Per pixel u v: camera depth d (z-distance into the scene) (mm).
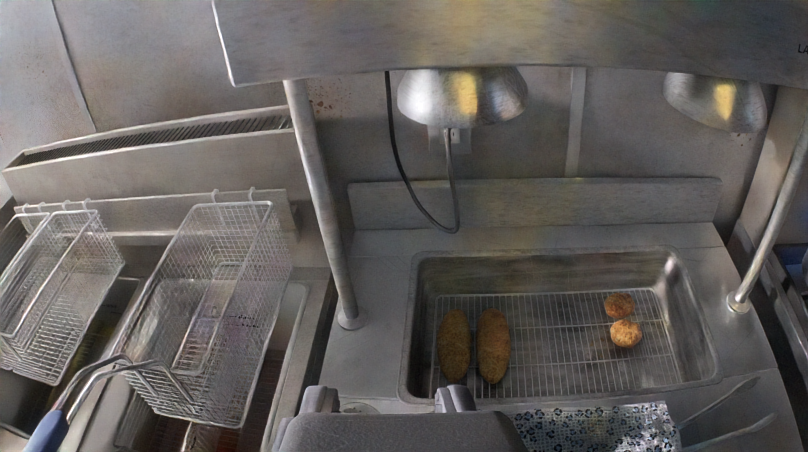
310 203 797
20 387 801
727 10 314
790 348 619
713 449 506
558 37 363
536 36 366
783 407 515
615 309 796
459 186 879
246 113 794
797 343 598
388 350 734
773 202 705
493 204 897
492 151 853
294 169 755
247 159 750
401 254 900
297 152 733
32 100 847
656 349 763
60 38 744
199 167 769
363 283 853
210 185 792
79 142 861
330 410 133
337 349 745
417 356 779
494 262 880
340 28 379
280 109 785
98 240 794
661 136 785
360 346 746
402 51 388
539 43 369
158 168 778
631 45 356
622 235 869
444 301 925
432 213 925
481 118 459
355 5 365
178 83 813
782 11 297
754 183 776
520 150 845
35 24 722
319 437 55
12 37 738
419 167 891
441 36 376
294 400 676
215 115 804
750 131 417
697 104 438
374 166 900
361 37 383
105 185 816
